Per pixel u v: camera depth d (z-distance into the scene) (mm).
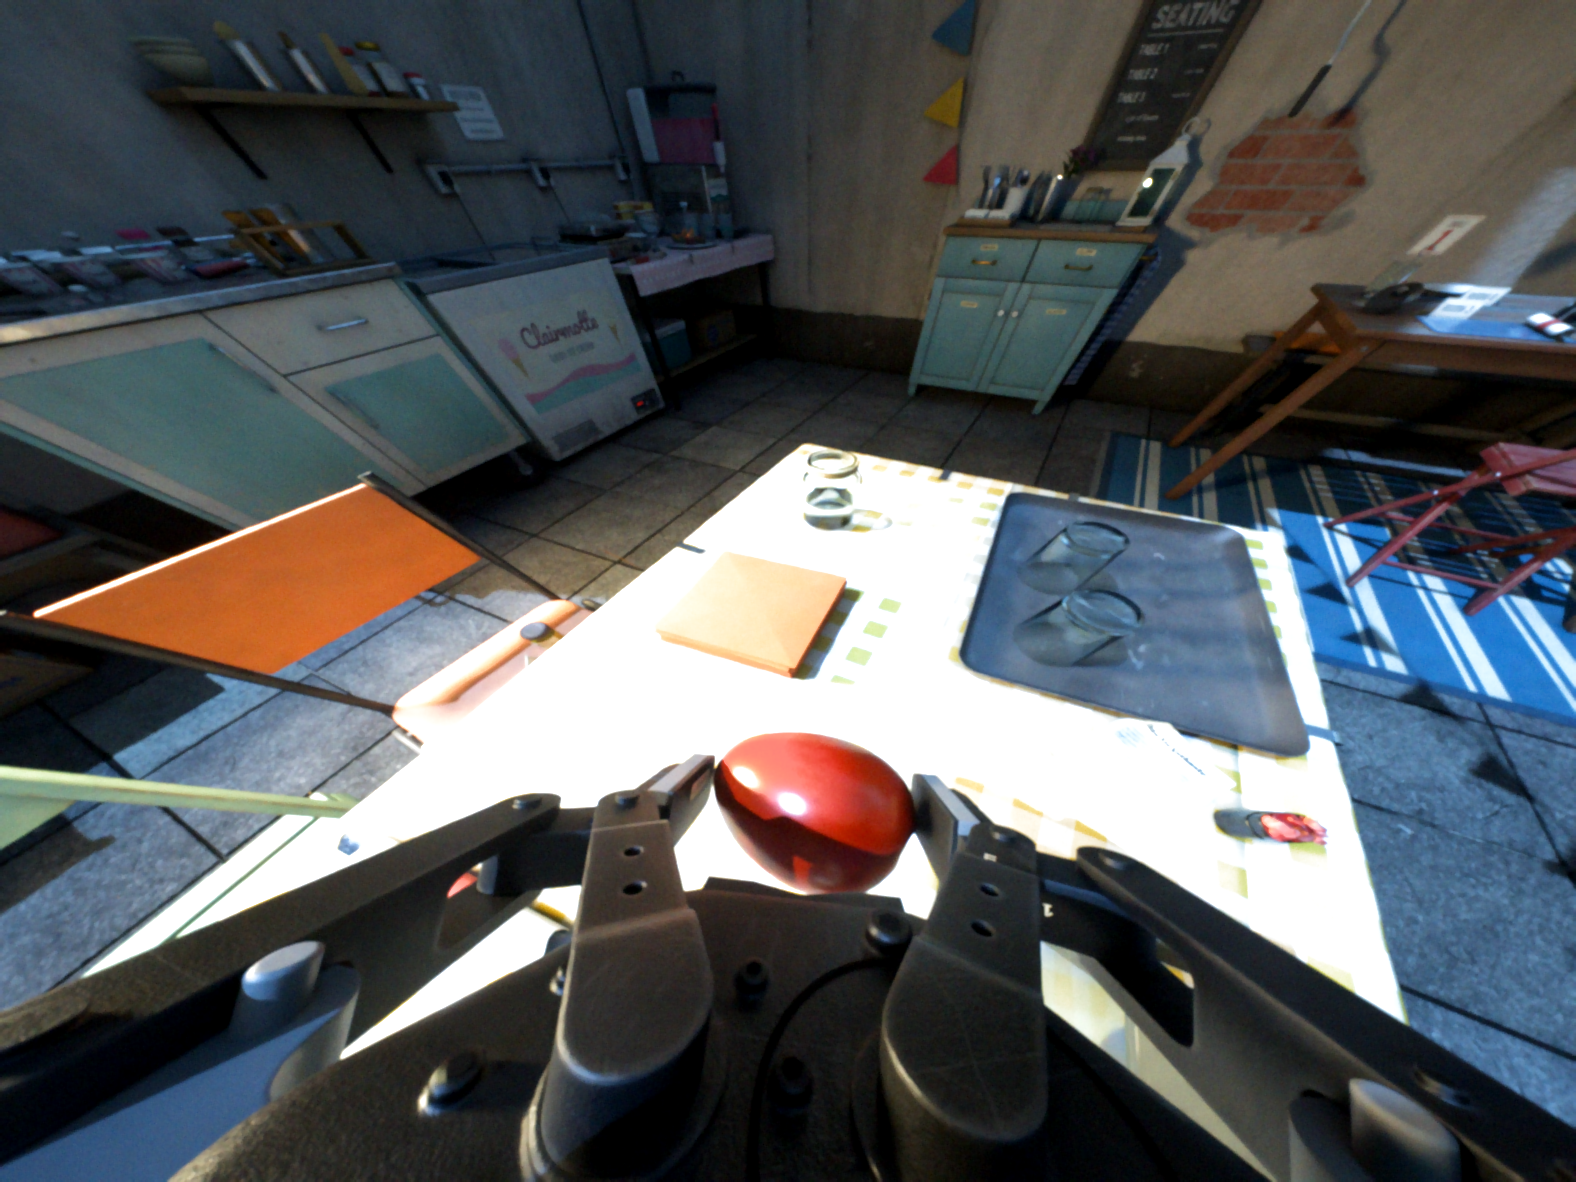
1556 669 1137
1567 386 1478
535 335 1526
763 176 2039
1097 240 1541
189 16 1001
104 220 1033
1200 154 1496
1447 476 1788
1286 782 319
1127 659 393
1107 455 1940
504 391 1531
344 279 1044
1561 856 848
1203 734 325
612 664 400
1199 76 1359
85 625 414
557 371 1660
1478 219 1018
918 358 2196
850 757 110
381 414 1240
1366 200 1449
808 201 2059
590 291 1616
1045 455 1955
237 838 903
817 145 1865
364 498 541
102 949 781
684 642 399
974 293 1845
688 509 1711
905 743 344
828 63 1641
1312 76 1290
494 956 240
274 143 1177
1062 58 1431
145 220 1076
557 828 74
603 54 1699
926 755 337
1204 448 1972
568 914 270
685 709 367
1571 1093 638
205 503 1039
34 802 373
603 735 352
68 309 803
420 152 1413
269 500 1130
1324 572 1401
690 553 508
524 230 1764
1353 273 1602
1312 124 1361
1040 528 528
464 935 60
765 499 584
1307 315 1429
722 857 290
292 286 982
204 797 442
